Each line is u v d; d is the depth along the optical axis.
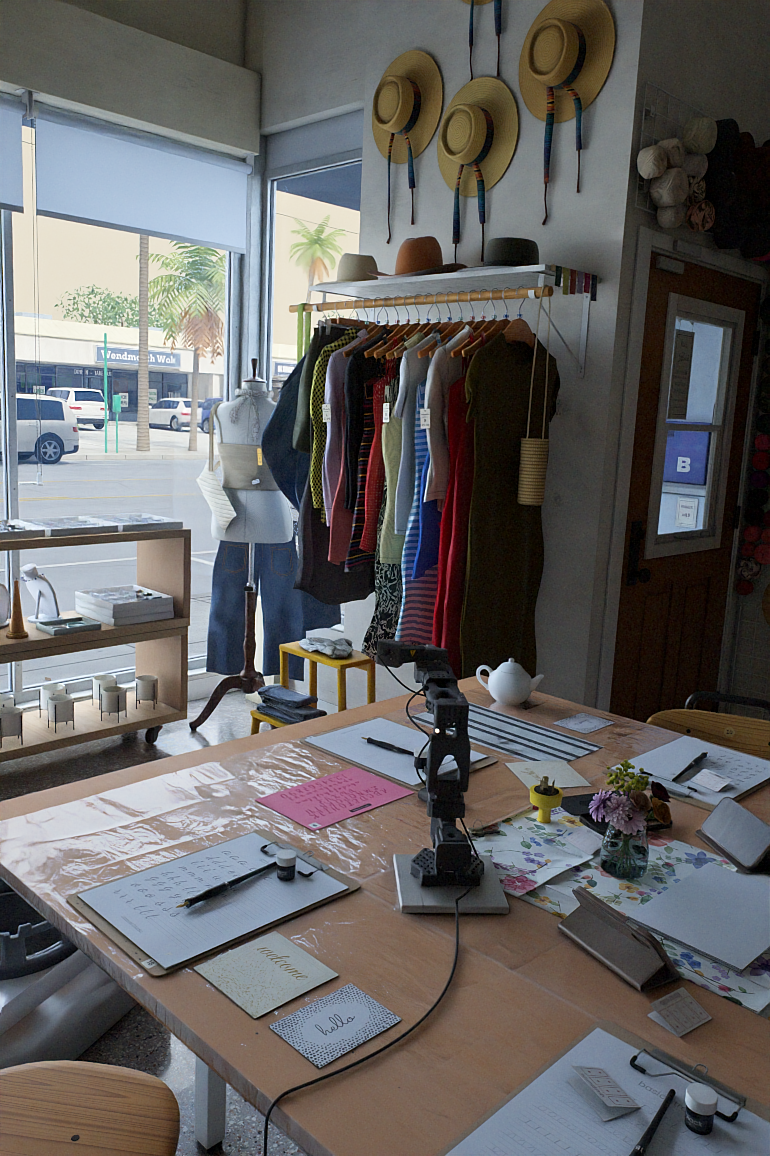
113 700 3.780
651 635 3.618
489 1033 1.050
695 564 3.785
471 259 3.492
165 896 1.297
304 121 4.140
